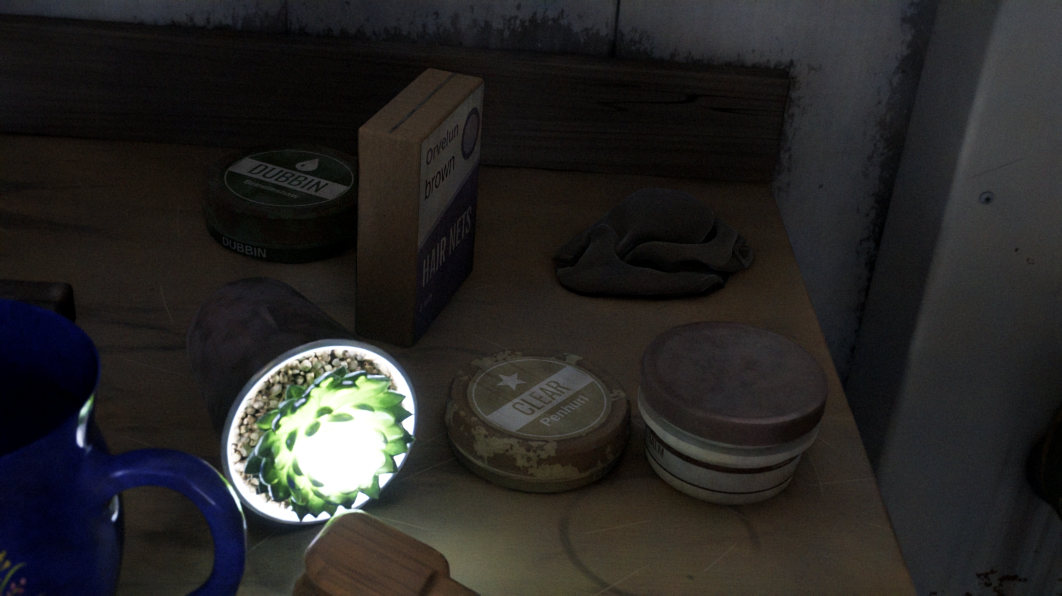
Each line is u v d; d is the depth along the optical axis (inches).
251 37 31.43
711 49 32.25
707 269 28.61
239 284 22.79
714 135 32.41
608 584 20.45
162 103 31.98
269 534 20.86
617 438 22.36
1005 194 29.59
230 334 21.30
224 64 31.48
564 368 23.79
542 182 32.28
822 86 32.72
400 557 17.99
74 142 32.24
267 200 27.92
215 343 21.50
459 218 26.54
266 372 19.63
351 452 20.01
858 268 35.30
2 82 31.72
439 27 31.95
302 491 20.01
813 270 35.34
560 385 23.33
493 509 21.76
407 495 21.90
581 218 30.81
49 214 29.11
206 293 26.80
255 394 19.78
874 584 20.91
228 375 20.49
